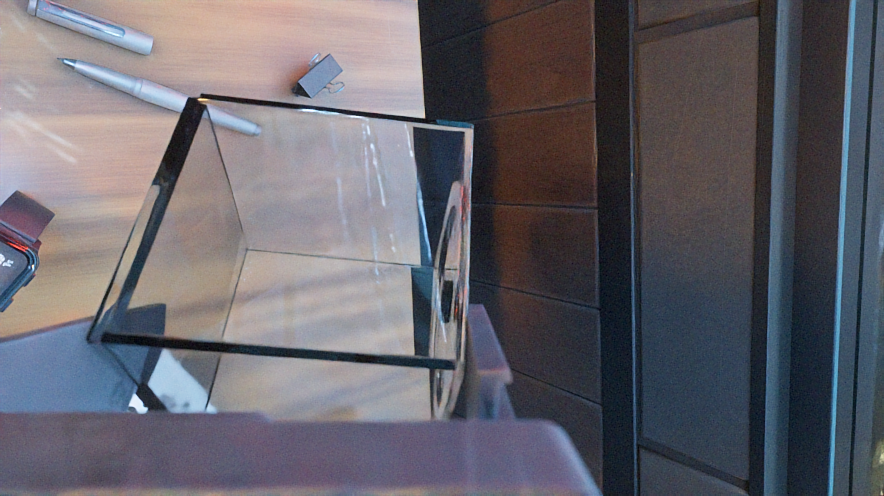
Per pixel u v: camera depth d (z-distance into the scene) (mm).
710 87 501
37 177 351
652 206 565
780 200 478
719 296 522
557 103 648
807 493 517
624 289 606
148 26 375
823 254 479
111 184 373
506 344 782
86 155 364
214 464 55
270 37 418
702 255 529
